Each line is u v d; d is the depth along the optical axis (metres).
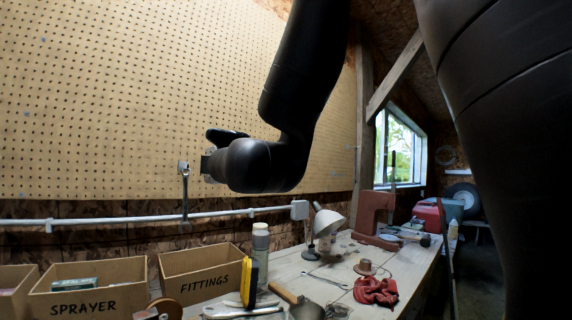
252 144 0.202
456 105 0.075
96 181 0.459
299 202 0.971
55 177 0.387
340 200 1.302
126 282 0.448
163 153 0.584
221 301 0.525
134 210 0.548
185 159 0.631
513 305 0.066
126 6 0.462
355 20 1.381
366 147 1.410
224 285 0.559
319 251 0.950
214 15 0.659
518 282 0.063
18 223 0.318
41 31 0.322
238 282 0.593
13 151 0.312
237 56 0.738
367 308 0.515
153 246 0.585
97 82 0.444
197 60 0.636
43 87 0.351
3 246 0.297
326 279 0.678
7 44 0.269
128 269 0.505
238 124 0.759
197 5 0.612
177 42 0.584
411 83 2.310
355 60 1.404
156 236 0.592
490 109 0.055
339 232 1.295
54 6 0.330
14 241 0.319
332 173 1.180
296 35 0.143
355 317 0.478
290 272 0.737
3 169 0.296
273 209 0.888
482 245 2.663
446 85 0.080
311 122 0.186
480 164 0.068
